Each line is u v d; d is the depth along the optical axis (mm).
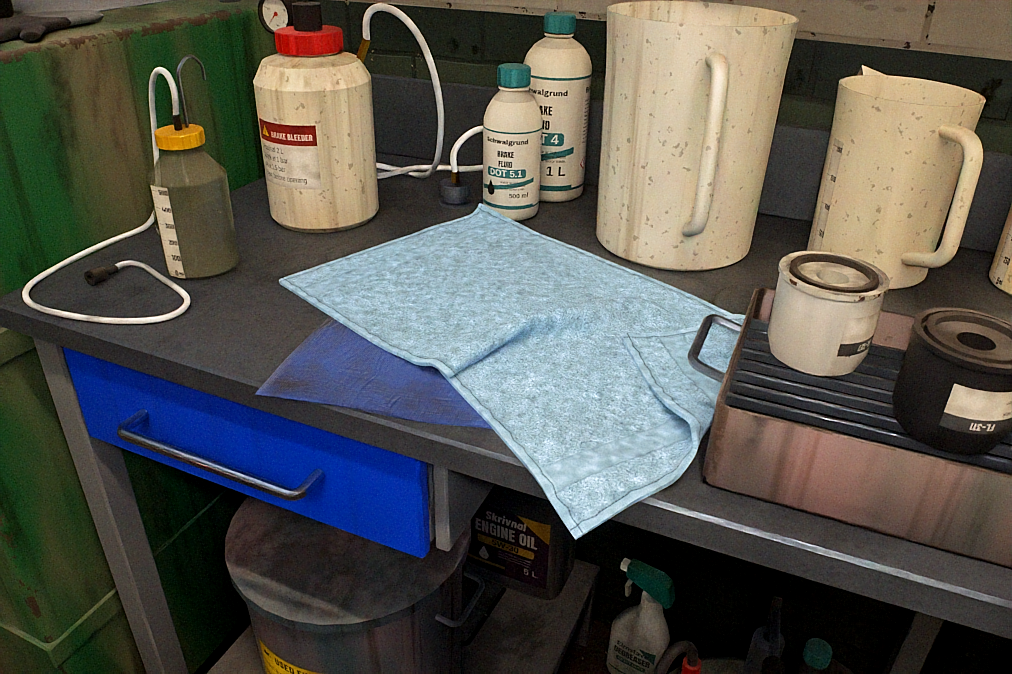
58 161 855
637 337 706
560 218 984
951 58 866
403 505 656
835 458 490
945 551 491
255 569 938
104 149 908
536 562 1299
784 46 755
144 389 737
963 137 701
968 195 707
